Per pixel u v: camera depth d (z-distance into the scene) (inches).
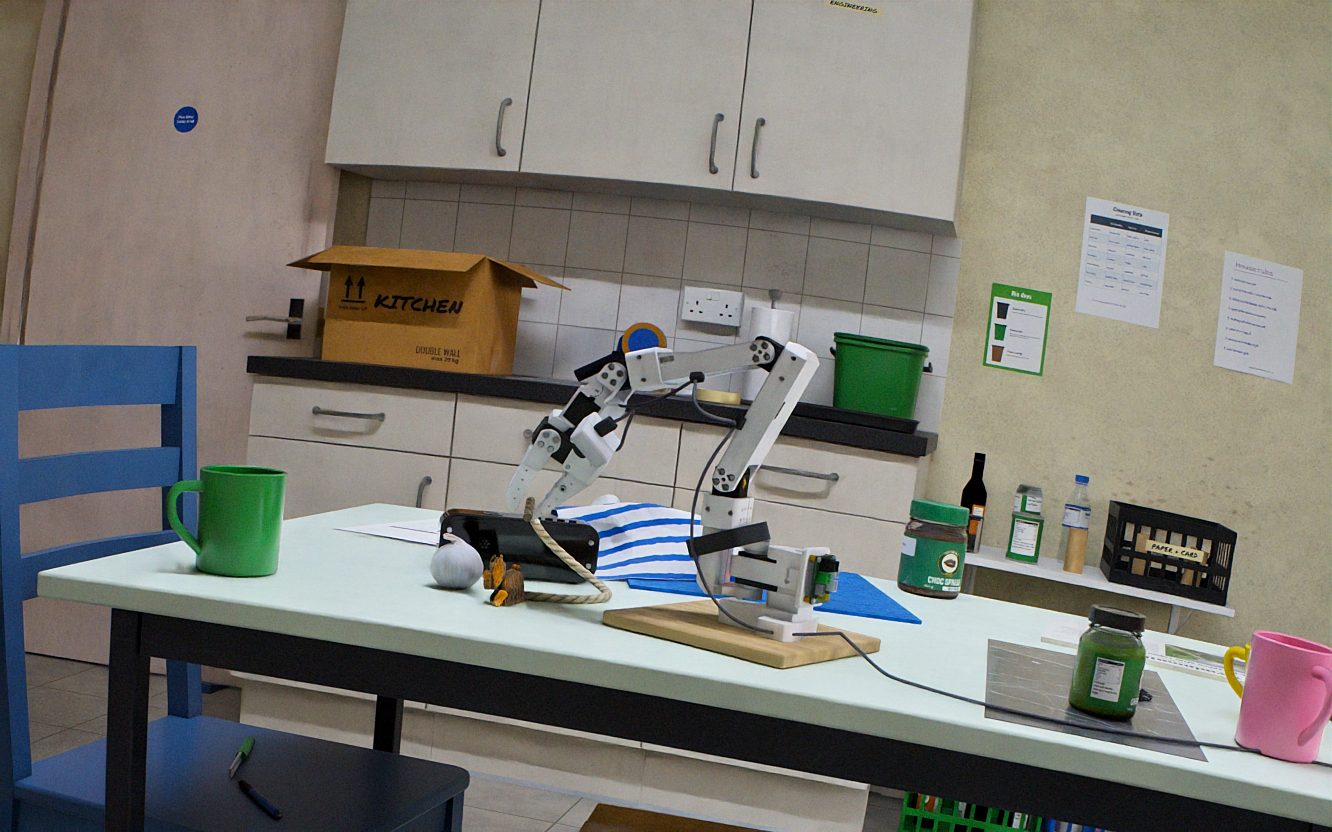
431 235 145.57
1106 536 133.59
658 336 137.31
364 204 146.69
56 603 162.65
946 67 116.30
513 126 128.00
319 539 64.82
